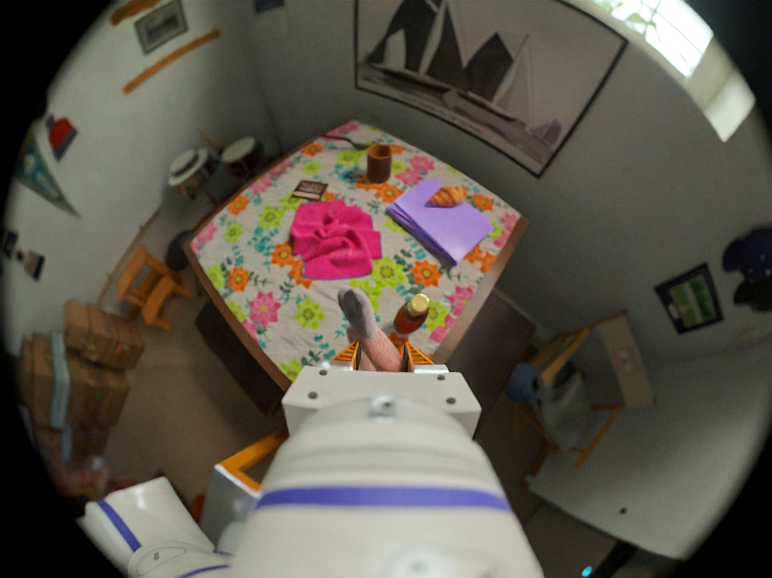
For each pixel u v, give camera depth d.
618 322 0.652
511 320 0.685
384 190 0.633
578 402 0.806
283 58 0.791
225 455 0.913
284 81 0.962
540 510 0.848
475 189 0.675
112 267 0.759
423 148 0.896
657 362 0.646
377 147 0.584
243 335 0.447
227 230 0.541
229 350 0.581
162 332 1.129
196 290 1.296
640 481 0.325
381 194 0.626
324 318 0.484
